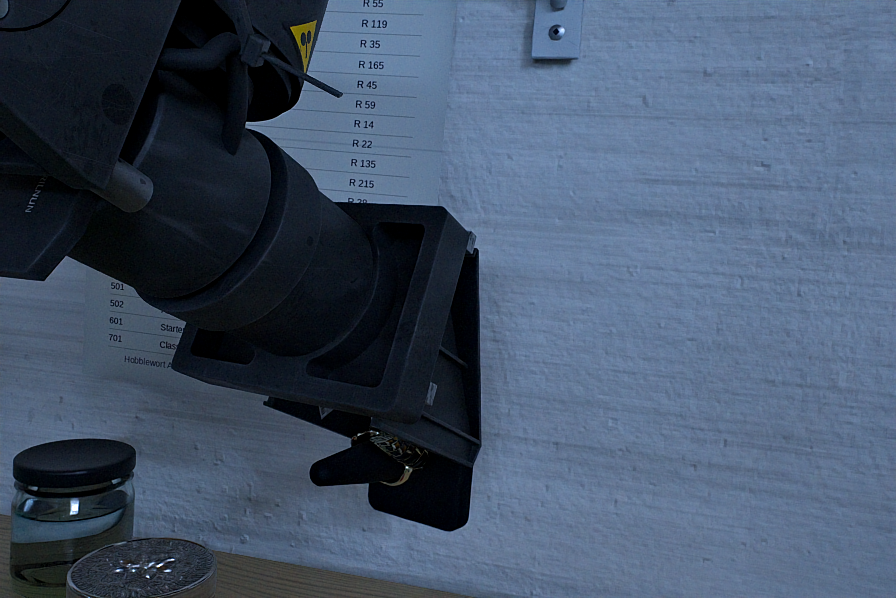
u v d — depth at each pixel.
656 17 0.378
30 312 0.478
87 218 0.176
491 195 0.406
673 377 0.390
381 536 0.434
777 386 0.379
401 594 0.404
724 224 0.380
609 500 0.403
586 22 0.386
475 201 0.409
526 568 0.416
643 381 0.393
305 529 0.445
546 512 0.411
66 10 0.143
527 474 0.412
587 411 0.402
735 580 0.391
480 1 0.398
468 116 0.403
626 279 0.393
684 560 0.395
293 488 0.444
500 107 0.399
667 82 0.379
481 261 0.408
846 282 0.367
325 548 0.444
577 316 0.398
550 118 0.394
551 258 0.399
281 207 0.217
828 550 0.379
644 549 0.400
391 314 0.269
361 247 0.257
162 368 0.453
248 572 0.417
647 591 0.402
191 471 0.460
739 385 0.383
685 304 0.387
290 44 0.212
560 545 0.410
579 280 0.396
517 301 0.405
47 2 0.140
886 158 0.358
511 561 0.418
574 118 0.391
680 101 0.379
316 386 0.254
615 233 0.393
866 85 0.357
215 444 0.454
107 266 0.198
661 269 0.389
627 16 0.381
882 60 0.355
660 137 0.382
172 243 0.195
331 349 0.258
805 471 0.379
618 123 0.386
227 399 0.450
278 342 0.250
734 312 0.381
